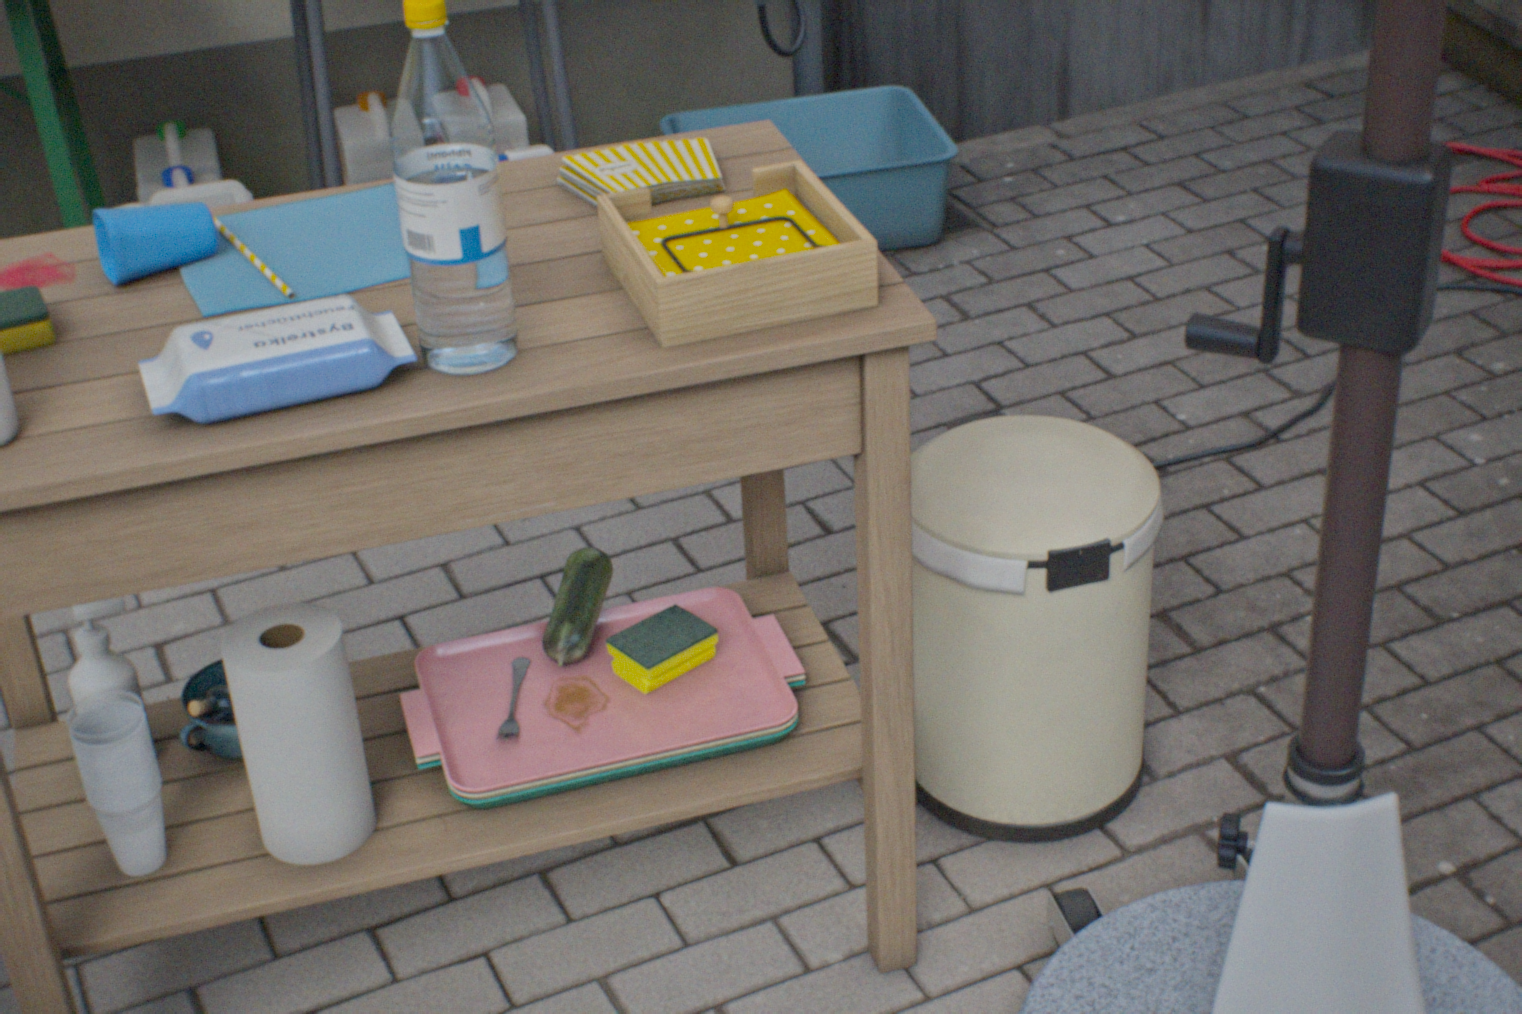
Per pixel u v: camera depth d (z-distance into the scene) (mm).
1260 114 4207
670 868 2426
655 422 1870
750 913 2359
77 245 2083
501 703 2269
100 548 1776
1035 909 2343
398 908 2391
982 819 2432
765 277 1844
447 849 2103
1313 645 1781
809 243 1913
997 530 2243
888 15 7713
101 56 3688
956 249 3753
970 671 2334
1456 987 2117
